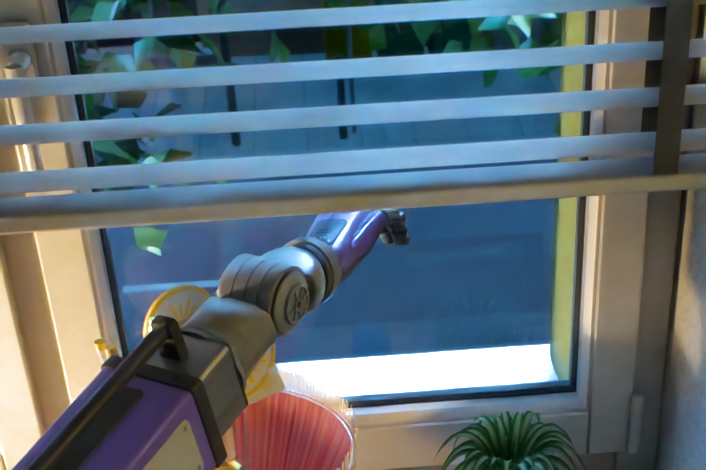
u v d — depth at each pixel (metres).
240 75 1.074
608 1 1.065
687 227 1.493
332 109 1.116
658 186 1.148
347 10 1.067
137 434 1.024
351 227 1.290
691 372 1.522
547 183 1.139
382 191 1.134
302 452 1.500
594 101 1.113
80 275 1.462
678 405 1.591
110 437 1.025
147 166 1.135
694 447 1.534
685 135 1.153
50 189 1.104
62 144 1.373
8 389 1.538
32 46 1.304
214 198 1.133
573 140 1.151
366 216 1.305
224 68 1.091
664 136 1.120
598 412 1.631
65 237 1.434
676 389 1.594
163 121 1.104
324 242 1.256
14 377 1.529
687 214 1.489
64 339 1.506
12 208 1.129
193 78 1.071
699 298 1.467
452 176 1.156
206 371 1.081
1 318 1.484
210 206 1.123
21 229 1.119
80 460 1.007
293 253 1.226
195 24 1.048
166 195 1.142
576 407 1.632
